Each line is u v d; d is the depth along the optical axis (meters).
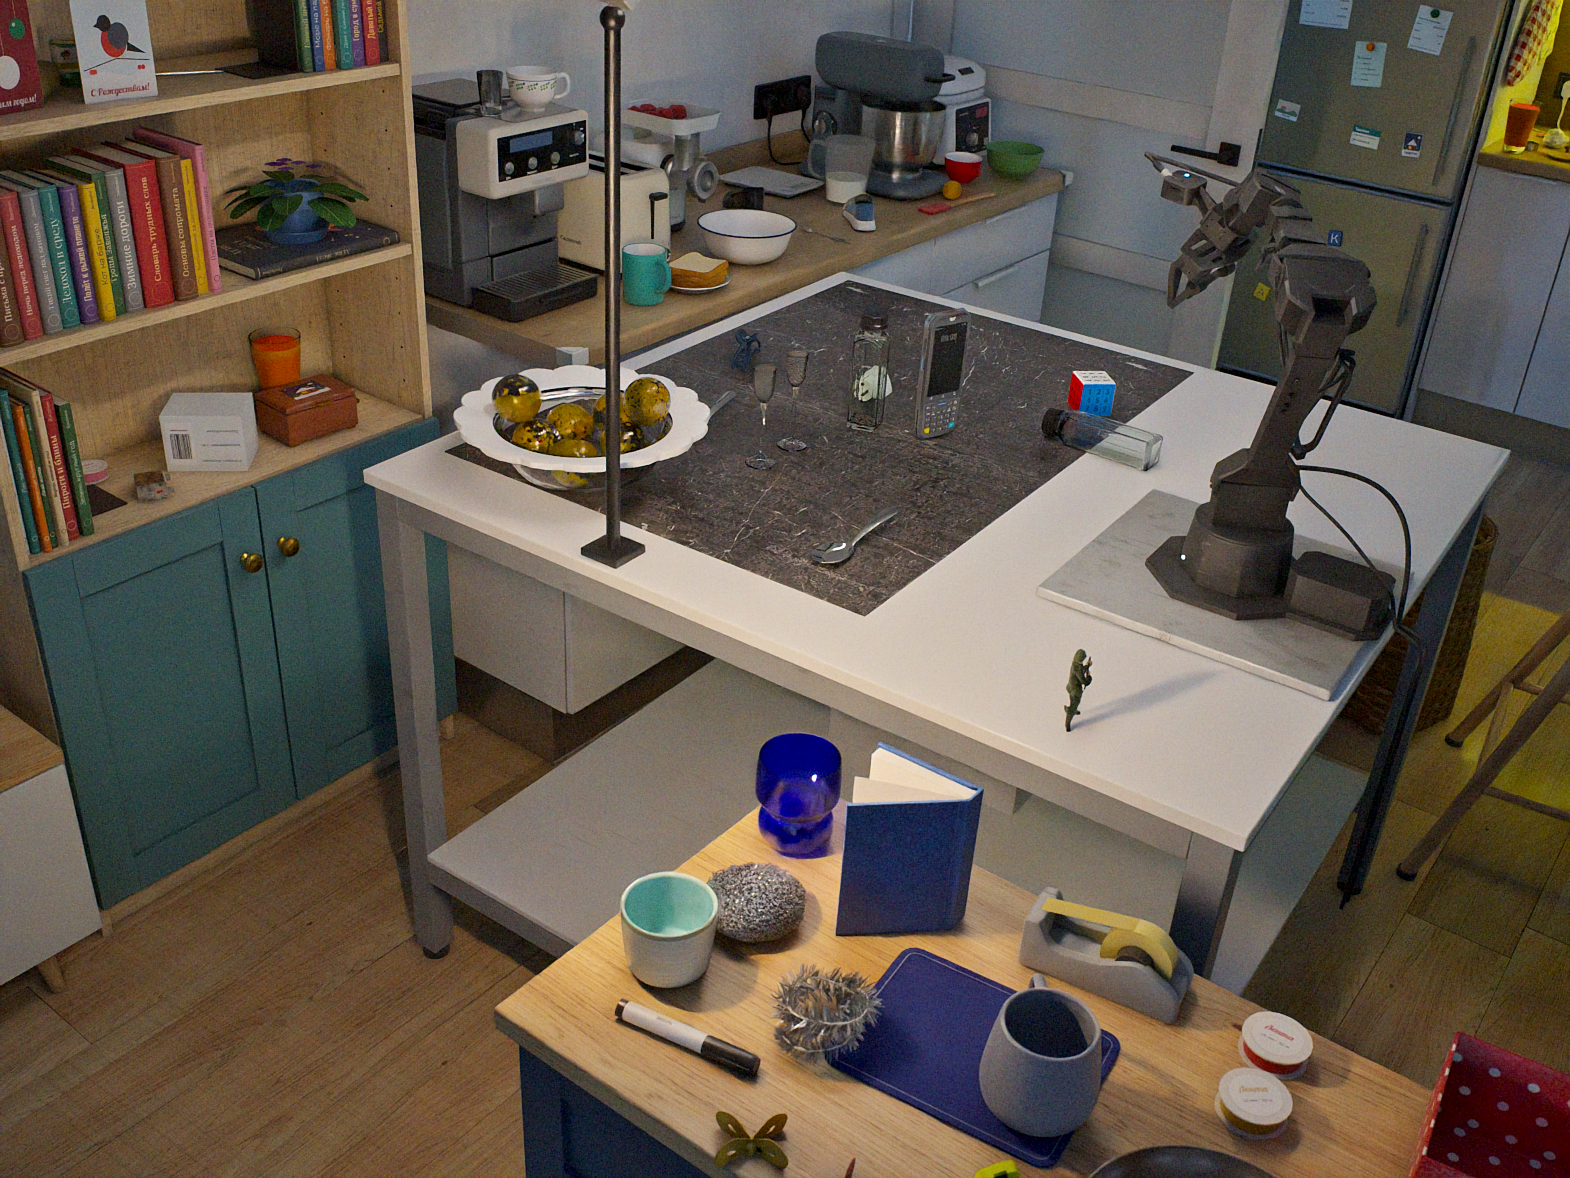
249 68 2.300
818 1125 1.204
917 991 1.337
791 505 2.051
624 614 1.895
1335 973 2.600
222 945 2.518
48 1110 2.199
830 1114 1.215
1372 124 4.407
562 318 2.671
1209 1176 1.162
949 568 1.922
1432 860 2.886
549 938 2.281
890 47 3.393
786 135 3.758
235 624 2.495
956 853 1.366
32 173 2.113
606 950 1.365
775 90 3.674
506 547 1.981
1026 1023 1.244
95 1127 2.177
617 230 1.695
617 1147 1.304
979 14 3.943
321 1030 2.367
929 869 1.371
